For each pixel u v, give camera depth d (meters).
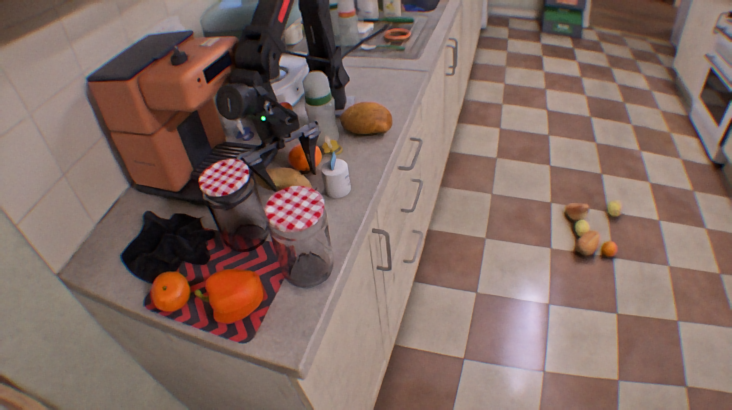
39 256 0.692
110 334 0.889
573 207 1.862
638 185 2.057
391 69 1.219
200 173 0.858
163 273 0.657
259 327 0.632
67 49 0.673
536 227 1.917
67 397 0.765
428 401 1.383
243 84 0.691
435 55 1.273
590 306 1.577
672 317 1.468
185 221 0.795
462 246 1.878
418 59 1.258
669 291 1.560
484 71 3.080
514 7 3.919
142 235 0.742
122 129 0.761
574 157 2.266
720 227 1.771
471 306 1.650
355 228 0.768
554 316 1.569
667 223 1.840
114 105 0.718
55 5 0.621
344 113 0.947
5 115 0.576
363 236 0.788
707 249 1.686
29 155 0.637
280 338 0.616
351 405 0.978
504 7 3.948
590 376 1.361
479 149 2.377
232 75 0.704
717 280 1.552
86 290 0.706
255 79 0.701
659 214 1.890
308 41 0.913
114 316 0.746
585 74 3.001
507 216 1.985
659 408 1.211
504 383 1.398
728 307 1.445
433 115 1.521
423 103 1.269
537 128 2.492
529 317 1.582
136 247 0.746
